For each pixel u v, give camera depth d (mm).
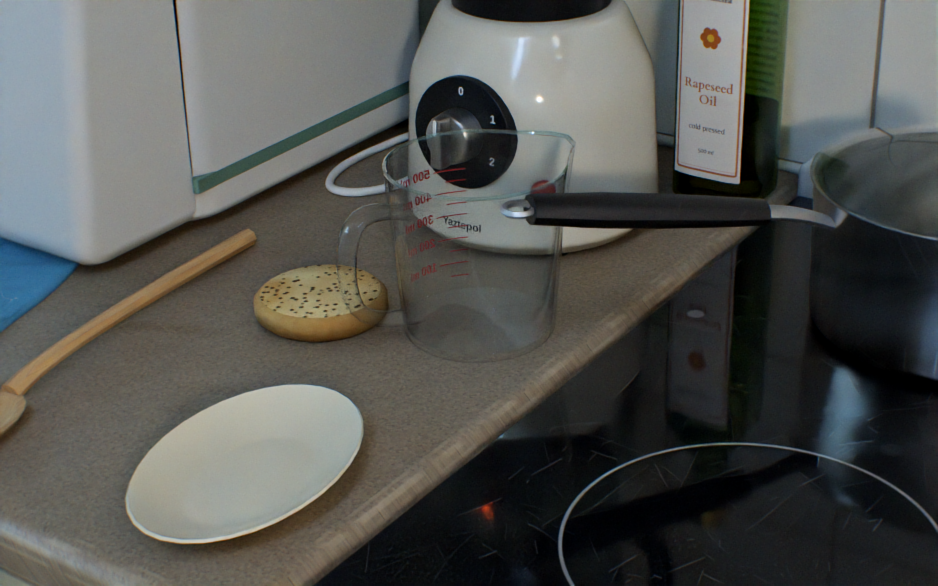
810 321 935
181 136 1026
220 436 814
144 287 956
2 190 1006
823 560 725
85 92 949
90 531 757
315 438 816
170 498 767
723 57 1034
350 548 753
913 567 718
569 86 970
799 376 877
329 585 716
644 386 871
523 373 886
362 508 771
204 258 999
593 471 795
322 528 756
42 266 1016
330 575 722
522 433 829
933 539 737
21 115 974
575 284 985
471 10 988
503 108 968
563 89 969
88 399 869
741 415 841
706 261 1024
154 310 964
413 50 1209
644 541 741
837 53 1090
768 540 740
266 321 927
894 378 873
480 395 865
